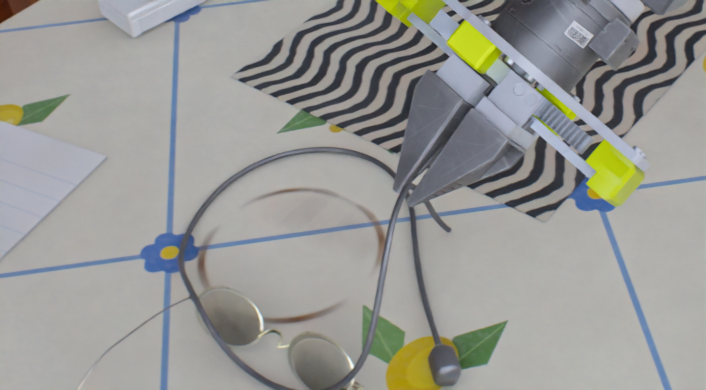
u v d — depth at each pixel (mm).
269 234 739
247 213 755
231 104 841
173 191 774
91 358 669
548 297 690
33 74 879
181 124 826
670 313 676
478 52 632
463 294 694
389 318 683
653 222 733
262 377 648
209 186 776
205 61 882
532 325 674
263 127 820
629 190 628
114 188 778
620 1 626
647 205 745
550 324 674
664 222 733
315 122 822
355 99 838
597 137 795
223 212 757
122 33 915
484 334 670
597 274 702
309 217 750
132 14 899
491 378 646
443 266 712
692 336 663
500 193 757
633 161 606
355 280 706
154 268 721
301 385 649
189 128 823
